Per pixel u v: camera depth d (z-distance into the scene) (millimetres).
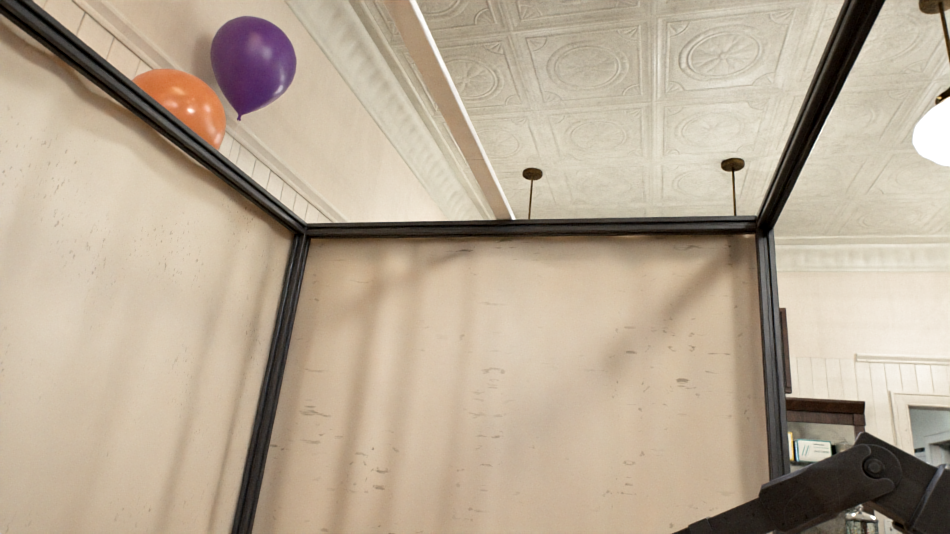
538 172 3824
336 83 2804
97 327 951
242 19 1869
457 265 1374
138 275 1032
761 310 1137
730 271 1213
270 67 1874
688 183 3831
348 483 1255
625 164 3682
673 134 3338
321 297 1429
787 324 4521
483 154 1082
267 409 1316
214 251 1206
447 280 1366
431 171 3849
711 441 1112
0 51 812
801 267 4611
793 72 2766
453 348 1311
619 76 2915
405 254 1416
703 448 1114
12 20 801
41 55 864
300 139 2519
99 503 969
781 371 1086
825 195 3817
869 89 2833
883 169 3470
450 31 2733
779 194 1060
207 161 1136
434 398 1282
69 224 910
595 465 1147
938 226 4060
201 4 1968
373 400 1303
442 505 1206
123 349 1005
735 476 1082
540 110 3232
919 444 6236
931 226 4069
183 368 1124
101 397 962
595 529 1108
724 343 1165
